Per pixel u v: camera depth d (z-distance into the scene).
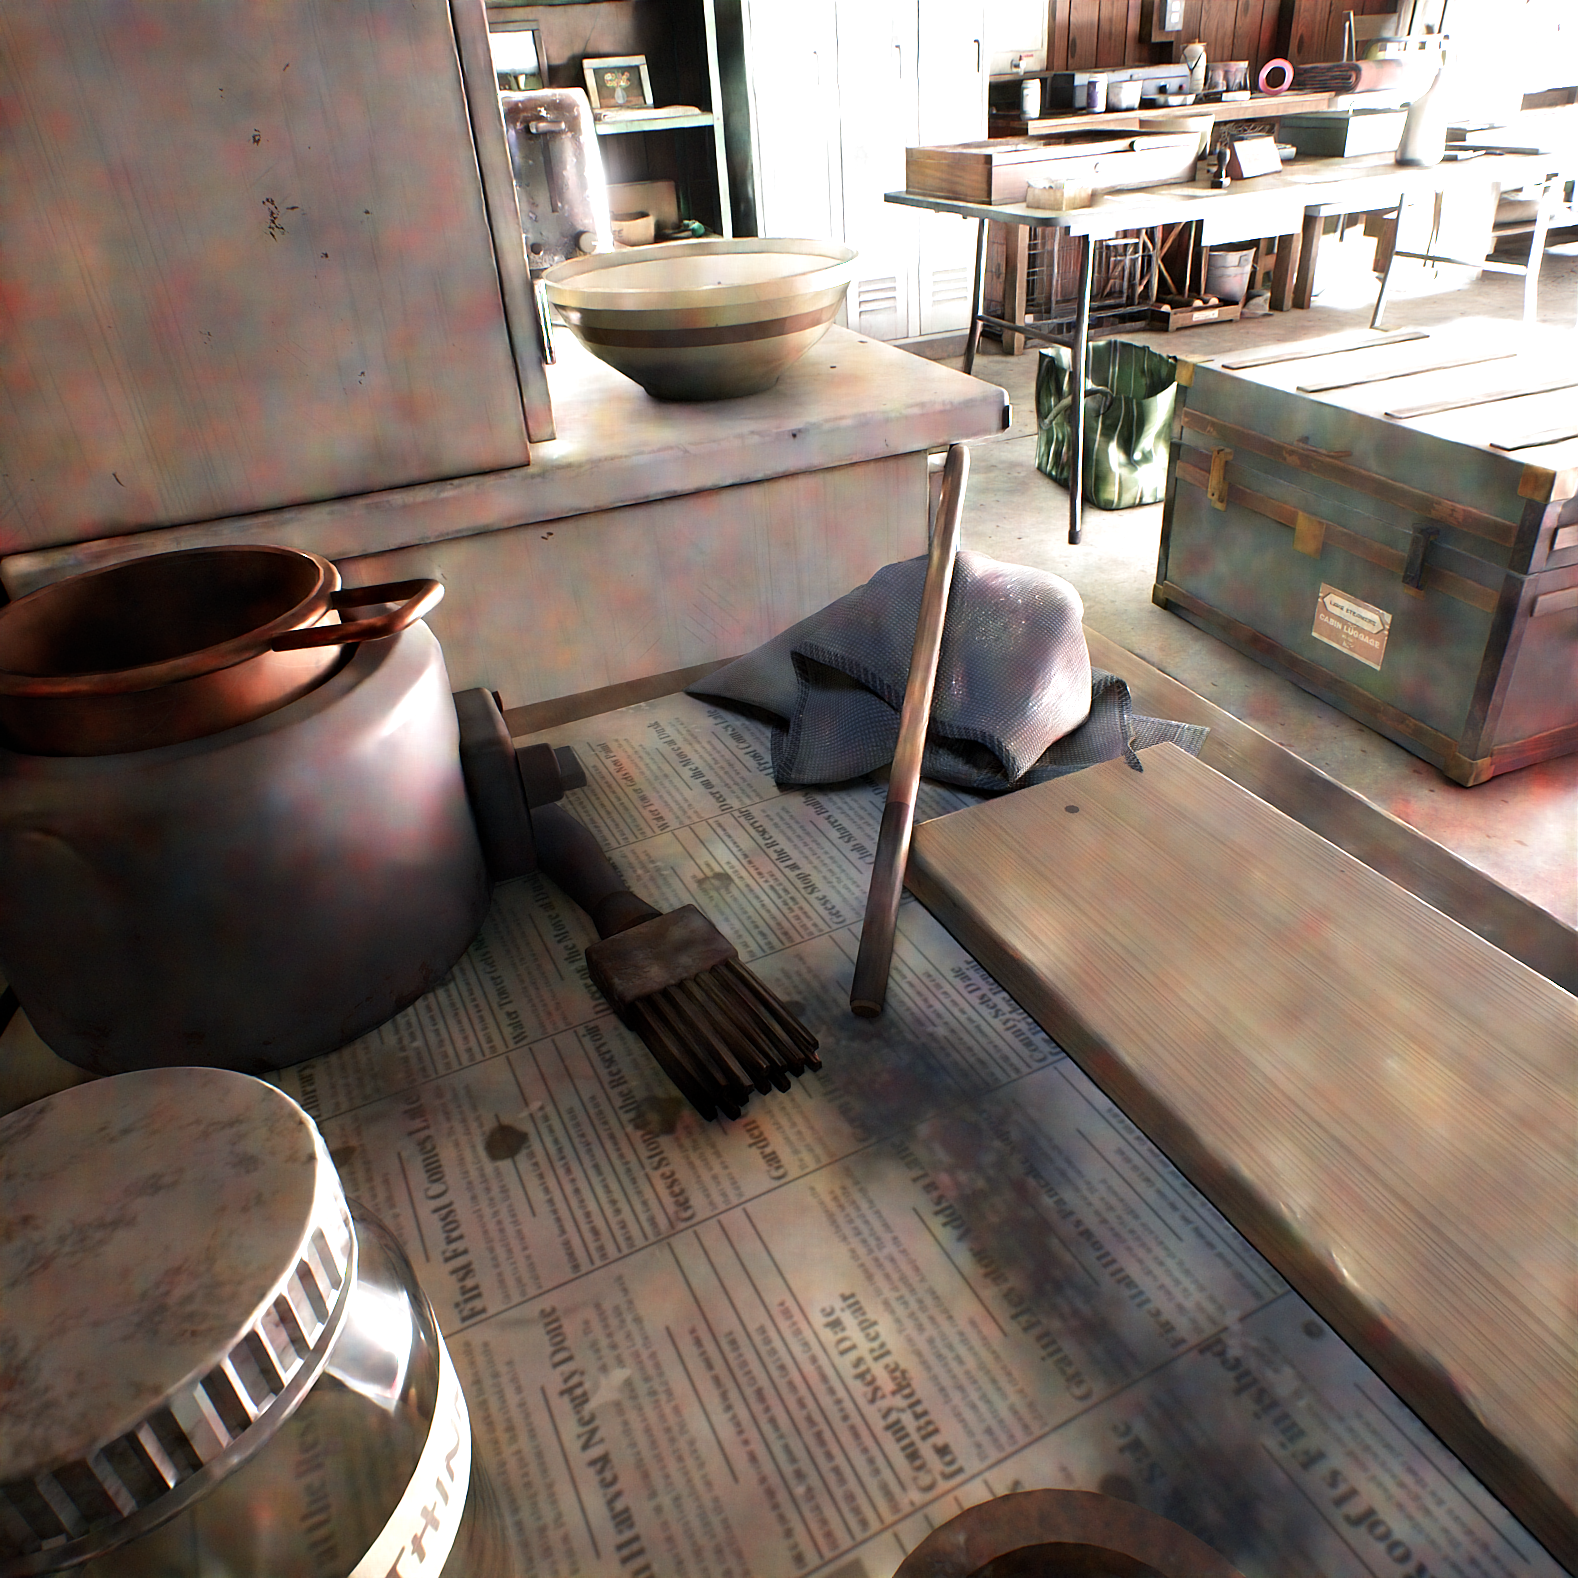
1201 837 0.400
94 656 0.369
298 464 0.684
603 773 0.499
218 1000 0.323
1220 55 5.059
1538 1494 0.224
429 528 0.719
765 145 3.994
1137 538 2.870
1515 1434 0.228
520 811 0.390
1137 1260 0.286
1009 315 4.549
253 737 0.306
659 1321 0.280
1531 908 0.389
